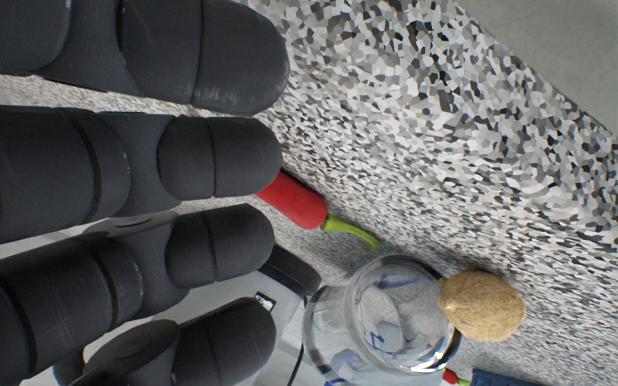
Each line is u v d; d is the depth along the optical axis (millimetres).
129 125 90
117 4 63
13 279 87
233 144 100
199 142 97
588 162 120
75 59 61
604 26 165
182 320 391
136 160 92
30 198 73
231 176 101
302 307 683
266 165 104
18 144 72
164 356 108
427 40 104
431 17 105
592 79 158
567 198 115
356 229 213
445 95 103
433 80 103
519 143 111
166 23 65
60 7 56
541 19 152
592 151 121
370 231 216
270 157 105
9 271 88
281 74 77
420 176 135
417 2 104
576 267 143
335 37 96
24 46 56
